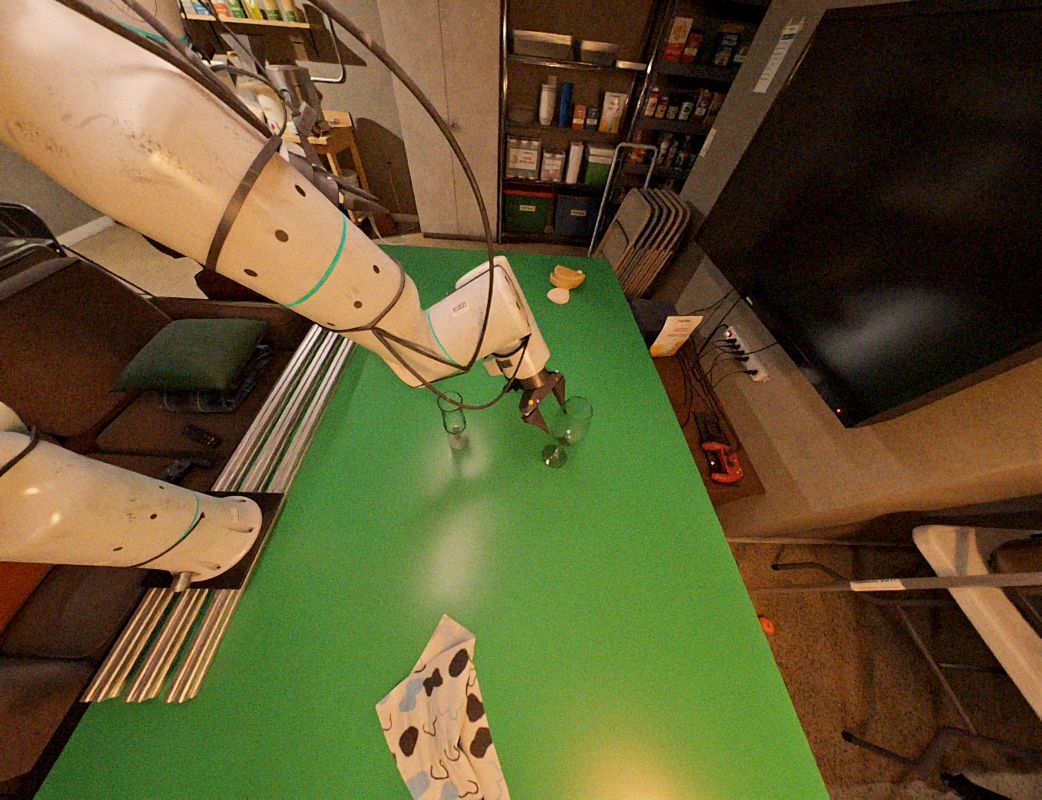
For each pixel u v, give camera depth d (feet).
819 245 2.441
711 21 6.687
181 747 1.243
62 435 3.153
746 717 1.434
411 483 2.069
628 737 1.368
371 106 8.176
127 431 3.462
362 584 1.677
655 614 1.686
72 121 0.390
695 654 1.581
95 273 3.246
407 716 1.347
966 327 1.604
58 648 2.289
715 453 3.422
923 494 2.252
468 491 2.064
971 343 1.583
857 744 3.119
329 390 2.408
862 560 4.505
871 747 2.997
